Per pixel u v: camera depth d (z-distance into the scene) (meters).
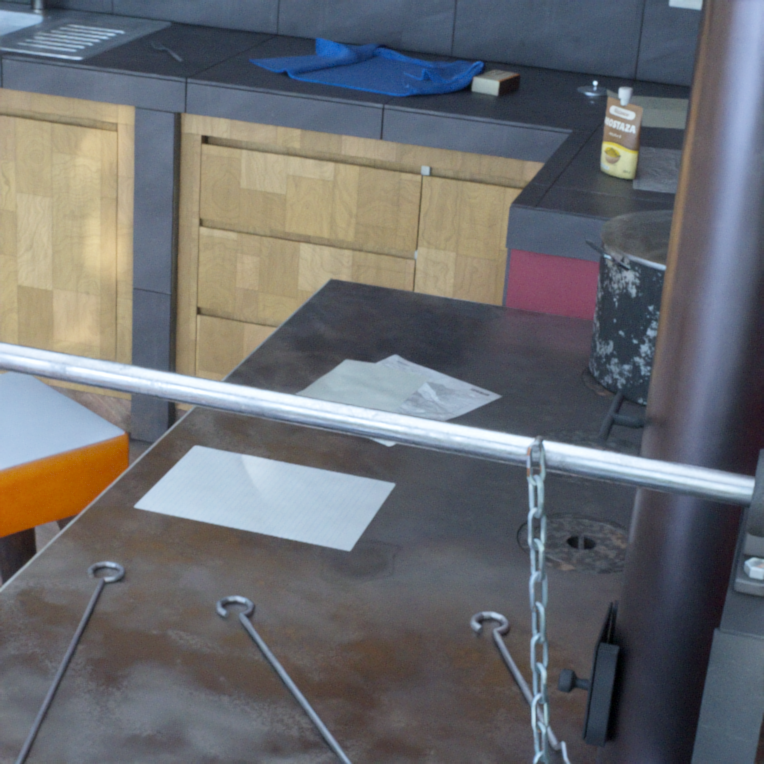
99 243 3.897
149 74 3.678
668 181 3.117
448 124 3.522
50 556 2.034
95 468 2.883
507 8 3.993
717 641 0.959
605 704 1.539
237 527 2.136
